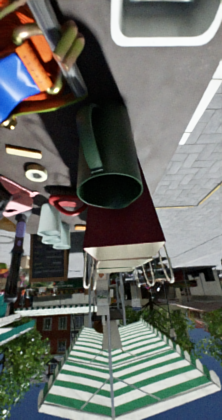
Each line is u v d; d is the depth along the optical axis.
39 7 0.170
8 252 4.965
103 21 0.239
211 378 1.997
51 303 17.325
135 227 0.390
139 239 0.375
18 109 0.269
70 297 17.563
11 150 0.428
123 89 0.322
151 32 0.225
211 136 1.487
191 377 2.160
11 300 0.608
